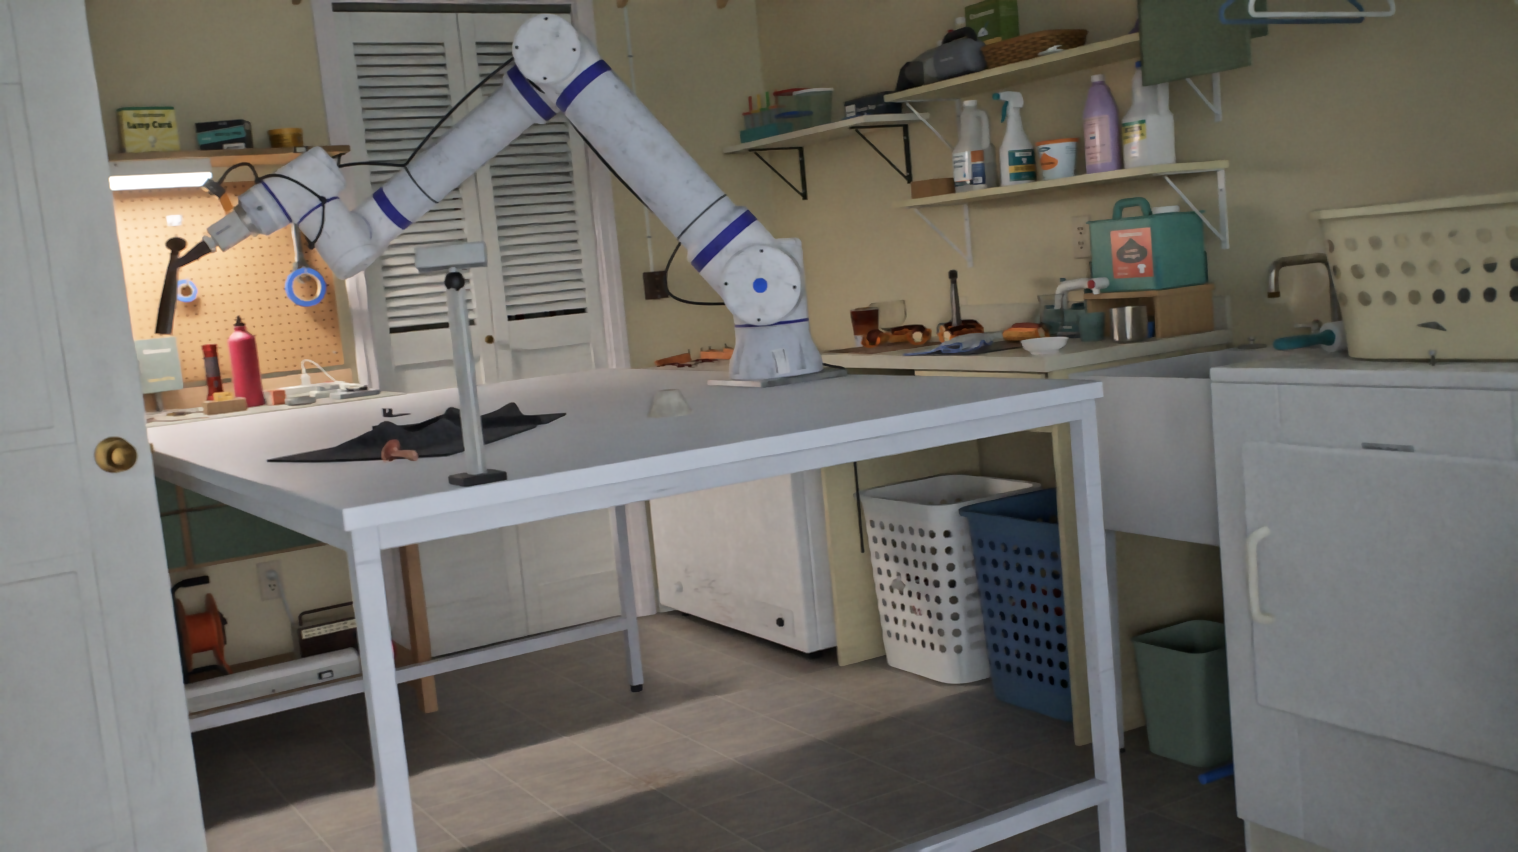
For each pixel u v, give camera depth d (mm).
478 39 4698
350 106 4503
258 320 4358
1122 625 3444
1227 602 2581
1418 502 2199
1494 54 2924
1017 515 3867
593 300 4946
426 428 2509
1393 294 2534
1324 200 3301
